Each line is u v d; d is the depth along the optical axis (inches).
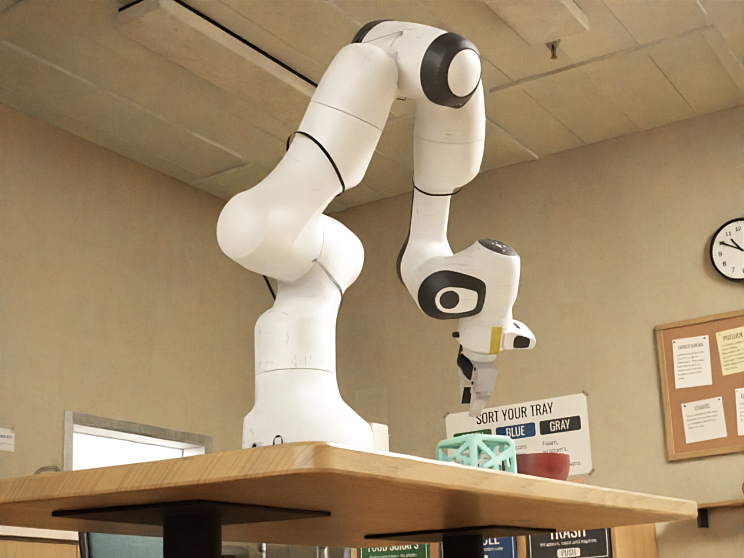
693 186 218.60
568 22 176.37
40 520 59.04
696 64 199.15
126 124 217.76
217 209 256.89
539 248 235.70
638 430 213.79
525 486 53.56
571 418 222.49
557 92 210.07
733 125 216.35
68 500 48.37
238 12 178.47
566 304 229.09
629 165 227.86
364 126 58.96
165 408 228.98
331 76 59.26
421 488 46.70
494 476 51.01
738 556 196.50
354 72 58.70
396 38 61.29
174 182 245.51
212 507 49.95
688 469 206.11
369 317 256.81
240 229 56.75
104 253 222.46
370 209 263.77
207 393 241.31
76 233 216.74
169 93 205.57
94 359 214.42
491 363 72.21
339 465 40.87
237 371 251.68
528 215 239.05
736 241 209.77
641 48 191.68
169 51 181.94
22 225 204.92
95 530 66.51
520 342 72.06
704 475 204.01
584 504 59.45
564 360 226.45
